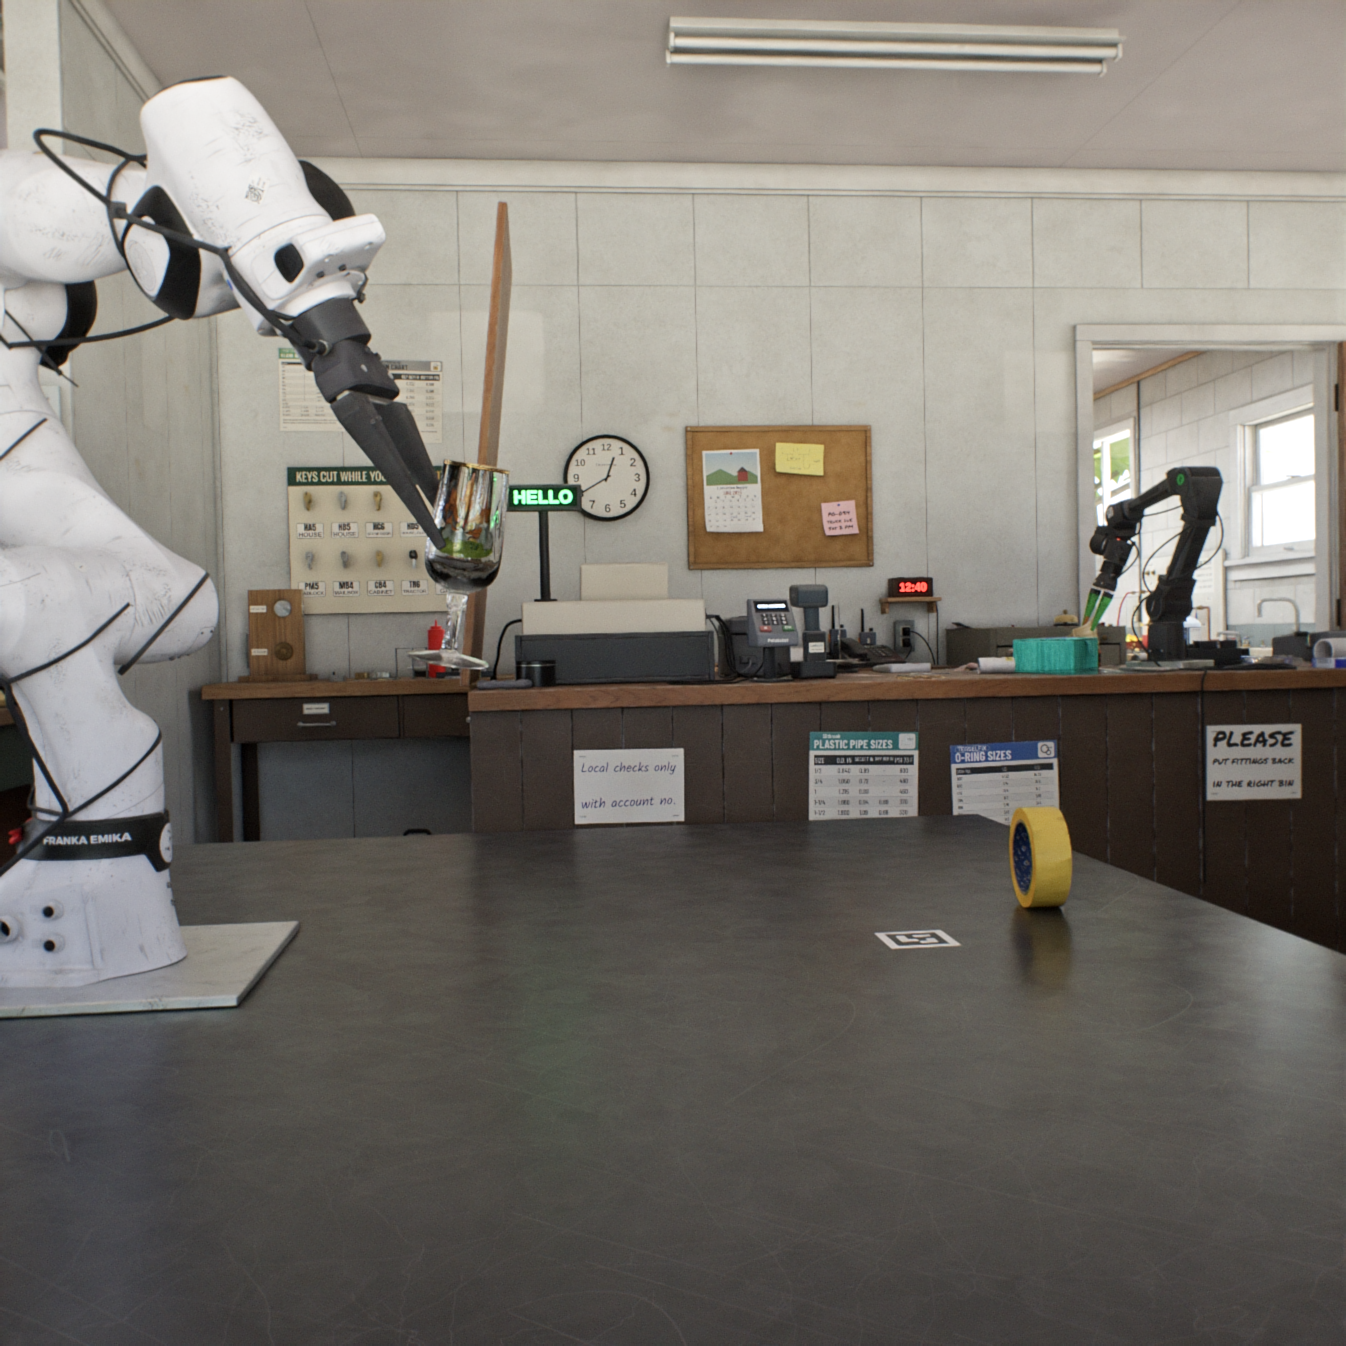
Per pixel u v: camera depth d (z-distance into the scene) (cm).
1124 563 313.4
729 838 202.1
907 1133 81.3
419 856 191.7
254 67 381.9
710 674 278.1
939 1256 65.2
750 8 352.9
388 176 455.1
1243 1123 81.7
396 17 353.4
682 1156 78.5
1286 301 491.9
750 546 471.9
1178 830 269.2
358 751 460.4
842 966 122.6
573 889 163.5
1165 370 838.5
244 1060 98.7
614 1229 69.0
